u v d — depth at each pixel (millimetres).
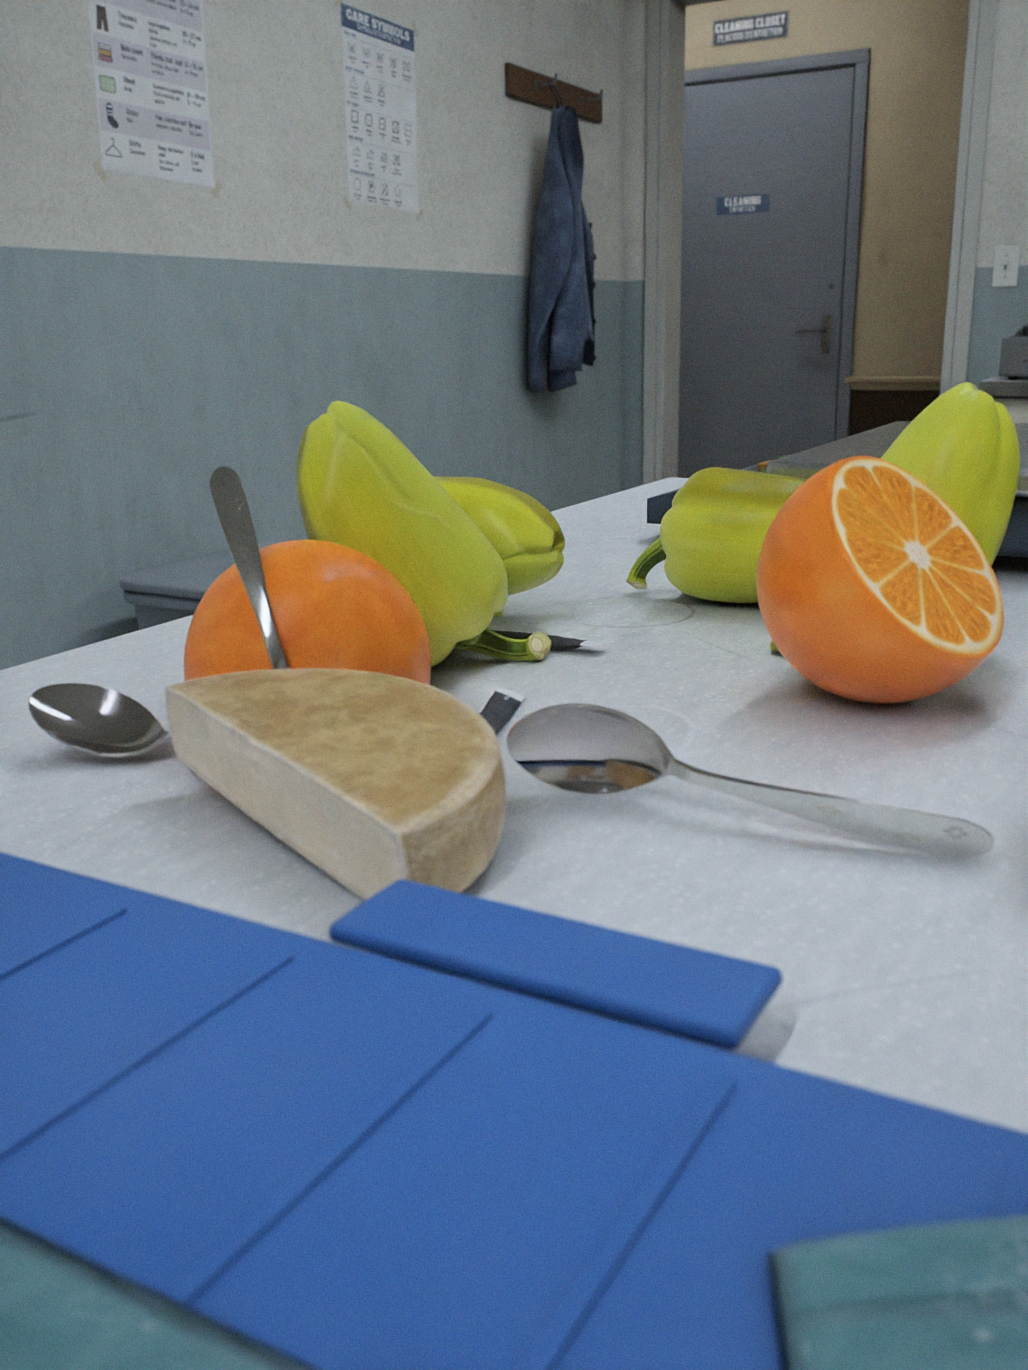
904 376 5193
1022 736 454
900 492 492
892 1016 273
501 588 556
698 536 645
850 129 5052
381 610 470
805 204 5213
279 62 2619
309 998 258
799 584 460
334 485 525
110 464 2350
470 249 3355
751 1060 233
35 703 452
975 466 531
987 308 3681
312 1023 249
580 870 349
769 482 646
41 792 417
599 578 755
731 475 656
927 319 5092
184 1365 163
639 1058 235
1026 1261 174
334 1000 257
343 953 276
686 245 5505
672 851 361
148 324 2390
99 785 423
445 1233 190
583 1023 247
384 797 324
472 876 335
